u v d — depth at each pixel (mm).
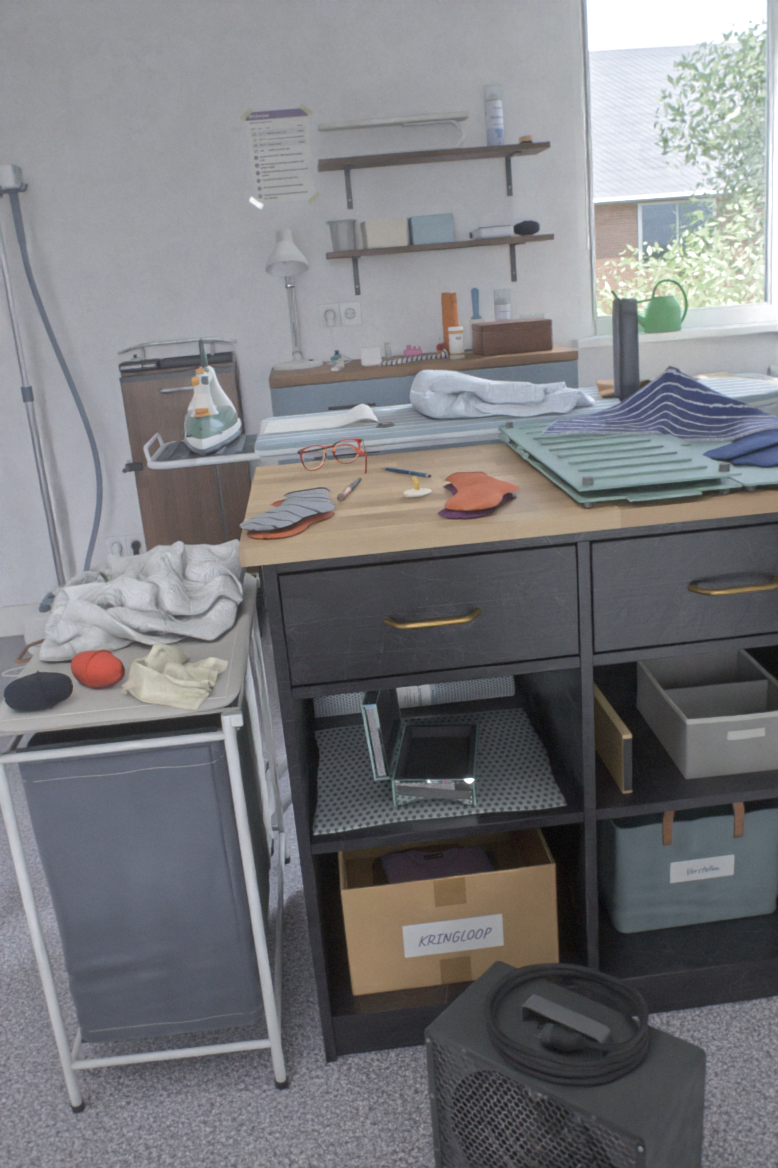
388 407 2302
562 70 3401
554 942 1625
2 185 3134
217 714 1597
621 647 1437
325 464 1868
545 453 1626
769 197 3628
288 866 2159
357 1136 1459
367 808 1574
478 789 1602
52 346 3336
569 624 1420
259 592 3700
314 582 1371
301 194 3448
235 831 1475
